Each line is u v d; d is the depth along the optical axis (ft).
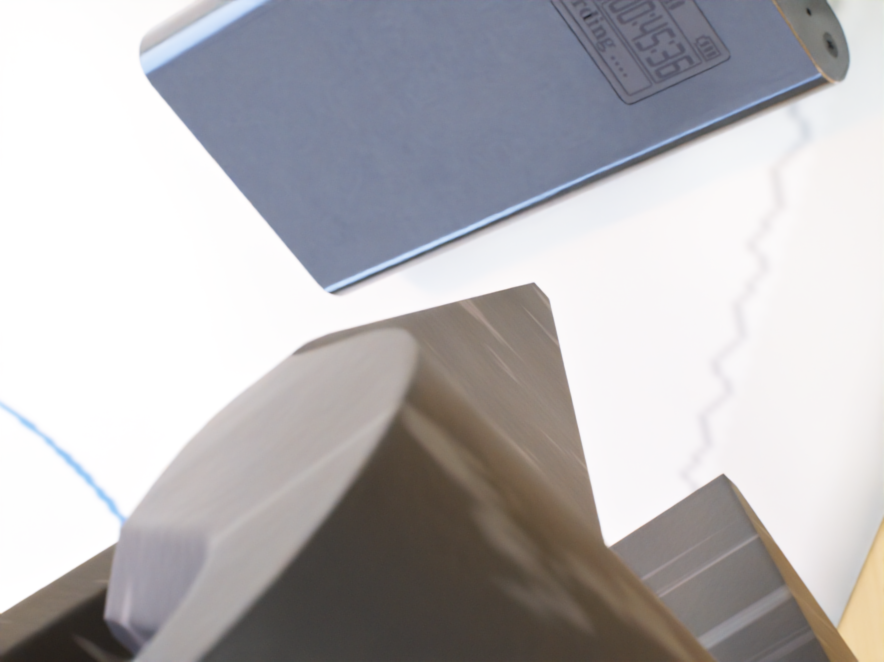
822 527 0.846
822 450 0.815
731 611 0.365
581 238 0.784
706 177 0.741
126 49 0.802
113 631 0.187
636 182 0.755
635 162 0.703
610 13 0.661
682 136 0.686
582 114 0.694
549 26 0.673
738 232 0.754
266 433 0.165
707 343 0.798
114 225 0.876
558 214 0.780
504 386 0.278
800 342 0.780
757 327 0.783
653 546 0.398
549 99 0.695
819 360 0.783
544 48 0.680
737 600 0.366
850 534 0.843
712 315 0.787
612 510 0.886
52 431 0.997
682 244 0.768
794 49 0.645
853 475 0.819
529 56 0.685
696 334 0.797
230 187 0.835
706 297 0.781
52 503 1.039
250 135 0.757
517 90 0.697
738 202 0.744
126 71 0.811
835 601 0.875
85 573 0.283
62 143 0.853
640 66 0.671
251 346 0.899
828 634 0.356
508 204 0.735
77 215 0.881
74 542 1.056
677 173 0.745
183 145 0.828
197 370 0.924
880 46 0.677
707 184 0.743
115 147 0.843
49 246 0.902
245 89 0.742
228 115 0.755
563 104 0.694
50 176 0.870
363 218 0.766
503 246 0.802
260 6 0.714
